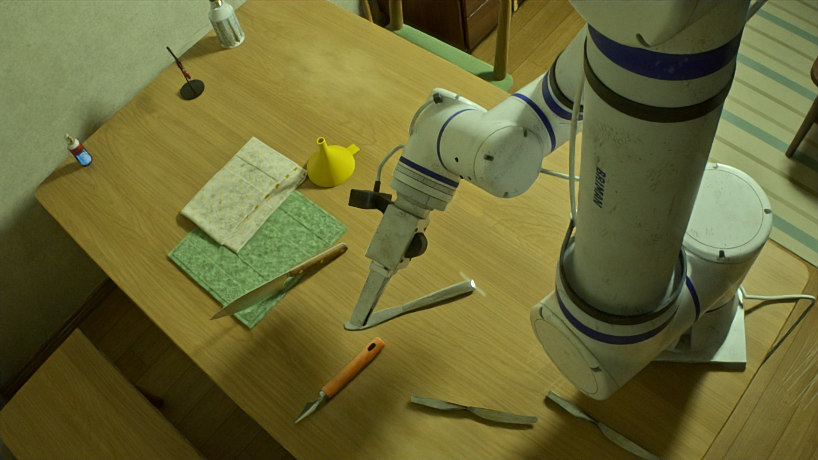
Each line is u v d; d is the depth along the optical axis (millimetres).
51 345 2048
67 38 1577
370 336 1205
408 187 1058
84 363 1568
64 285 1983
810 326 1816
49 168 1733
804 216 1979
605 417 1085
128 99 1831
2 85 1497
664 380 1101
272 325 1238
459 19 2185
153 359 2018
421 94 1459
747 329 1123
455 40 2290
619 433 1061
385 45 1544
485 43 2477
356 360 1162
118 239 1374
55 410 1515
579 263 778
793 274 1159
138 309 2110
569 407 1092
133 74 1800
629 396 1096
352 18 1602
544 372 1136
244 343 1227
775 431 1691
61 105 1665
